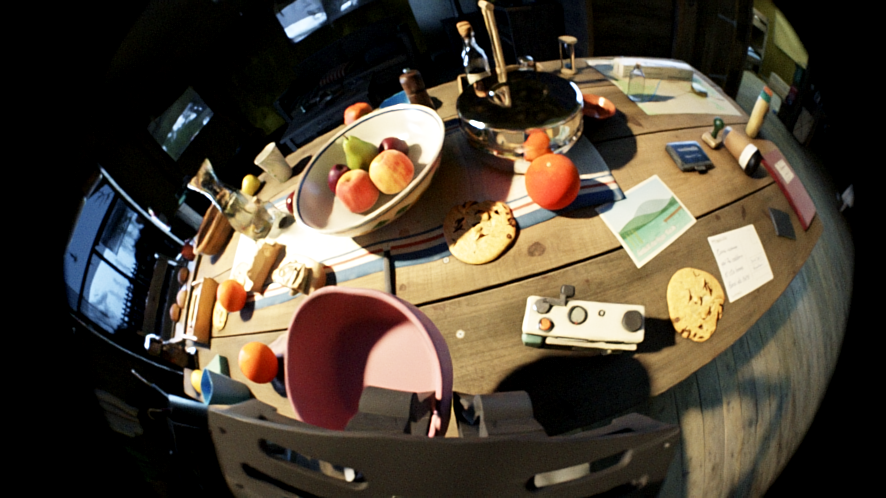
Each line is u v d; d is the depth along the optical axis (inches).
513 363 10.37
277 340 14.02
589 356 9.55
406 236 15.22
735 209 9.76
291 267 14.51
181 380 40.83
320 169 17.63
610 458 23.72
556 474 10.68
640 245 11.16
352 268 15.13
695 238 10.21
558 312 8.56
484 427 2.85
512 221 13.57
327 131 84.81
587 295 10.92
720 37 28.08
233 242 22.34
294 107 88.48
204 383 9.60
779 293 5.98
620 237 11.71
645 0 29.91
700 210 10.78
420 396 4.43
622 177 13.43
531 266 12.41
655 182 12.56
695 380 24.54
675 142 13.59
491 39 17.36
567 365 9.66
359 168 16.35
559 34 56.96
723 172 11.18
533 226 13.45
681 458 18.03
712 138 11.99
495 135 12.65
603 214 12.60
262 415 1.98
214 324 16.52
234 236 22.90
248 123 99.29
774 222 7.67
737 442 12.47
